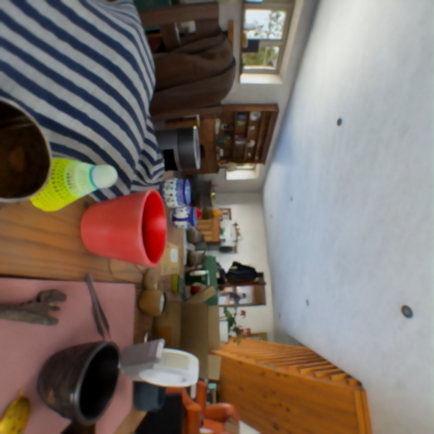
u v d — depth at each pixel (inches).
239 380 92.38
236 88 114.17
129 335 12.21
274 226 184.35
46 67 5.34
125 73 7.44
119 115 7.88
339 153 71.24
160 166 15.72
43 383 5.09
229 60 21.56
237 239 215.57
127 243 8.18
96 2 7.21
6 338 4.54
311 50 81.21
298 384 69.47
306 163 104.26
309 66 85.76
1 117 3.63
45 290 6.17
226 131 148.84
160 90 23.60
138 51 7.62
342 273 72.38
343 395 56.39
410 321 40.10
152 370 10.12
